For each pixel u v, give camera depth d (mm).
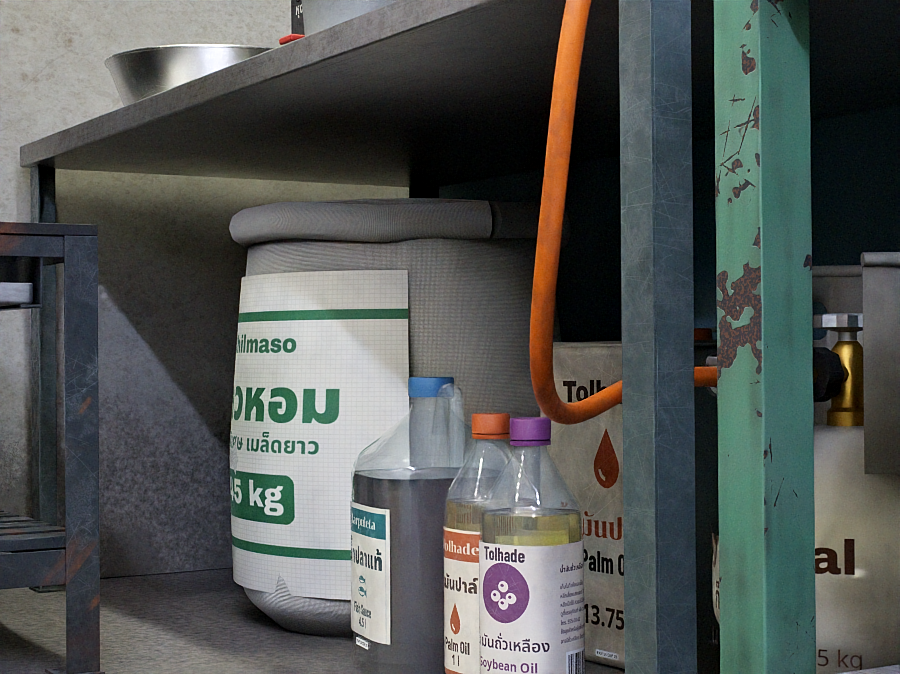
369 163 2266
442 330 1839
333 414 1833
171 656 1759
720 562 950
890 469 1328
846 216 1850
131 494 2390
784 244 929
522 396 1880
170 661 1730
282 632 1904
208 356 2455
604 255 2244
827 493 1360
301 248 1887
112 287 2379
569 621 1368
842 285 1534
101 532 2365
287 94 1654
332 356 1839
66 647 1642
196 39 2452
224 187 2472
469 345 1848
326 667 1691
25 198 2314
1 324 2294
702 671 1587
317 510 1837
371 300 1833
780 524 925
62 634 1902
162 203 2421
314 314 1853
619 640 1658
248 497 1912
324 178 2457
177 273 2431
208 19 2463
